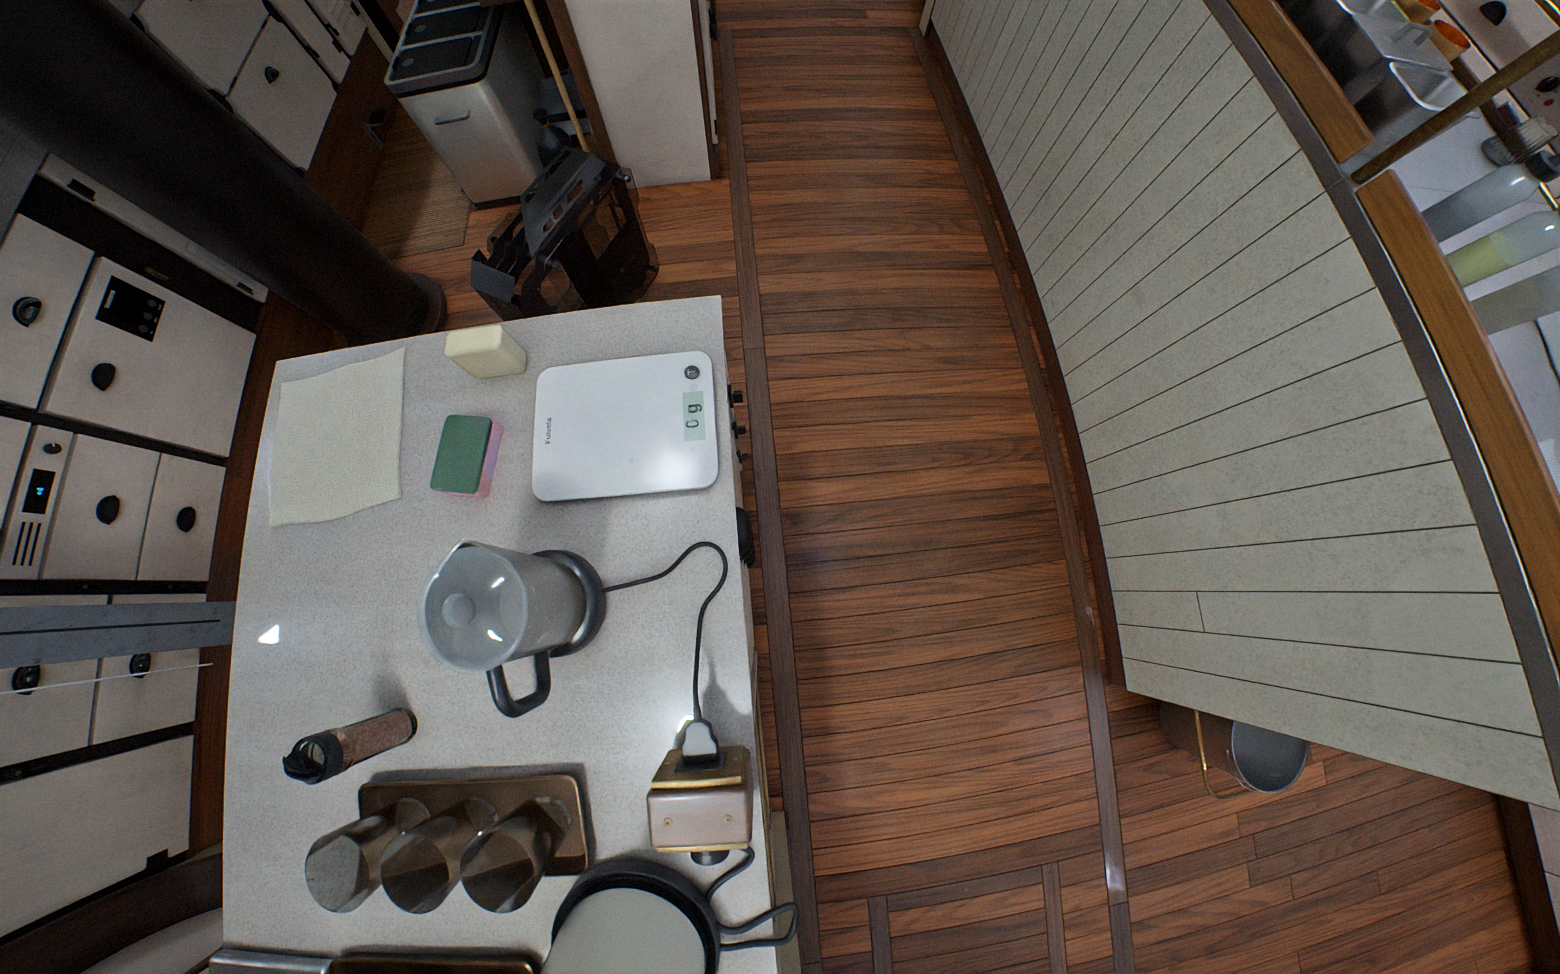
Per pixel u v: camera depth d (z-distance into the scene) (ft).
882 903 3.626
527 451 1.710
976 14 4.740
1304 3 1.927
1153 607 3.447
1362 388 1.891
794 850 3.740
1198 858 3.663
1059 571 4.322
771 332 4.862
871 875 3.687
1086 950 3.492
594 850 1.395
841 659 4.138
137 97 1.923
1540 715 1.296
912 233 5.204
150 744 2.955
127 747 2.547
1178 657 3.186
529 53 4.655
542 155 4.805
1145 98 2.875
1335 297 1.958
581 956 1.011
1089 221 3.717
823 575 4.308
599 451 1.651
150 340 2.888
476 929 1.317
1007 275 5.095
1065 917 3.569
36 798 2.004
